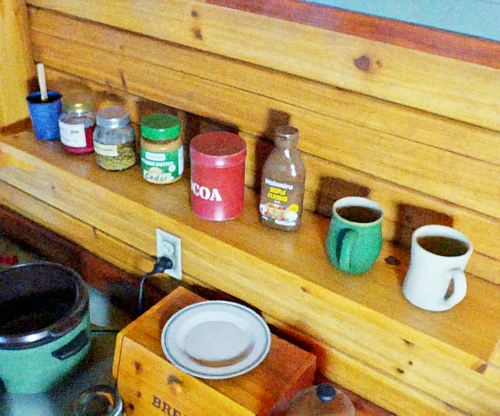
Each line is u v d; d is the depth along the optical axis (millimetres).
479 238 923
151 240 1410
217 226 1040
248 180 1154
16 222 1715
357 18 868
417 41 830
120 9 1164
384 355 1135
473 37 788
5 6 1282
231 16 1021
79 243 1600
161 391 1179
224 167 999
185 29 1091
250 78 1051
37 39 1351
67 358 1242
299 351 1195
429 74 863
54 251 1655
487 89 824
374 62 905
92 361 1398
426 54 853
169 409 1175
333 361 1222
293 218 1016
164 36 1127
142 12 1134
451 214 934
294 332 1254
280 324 1269
